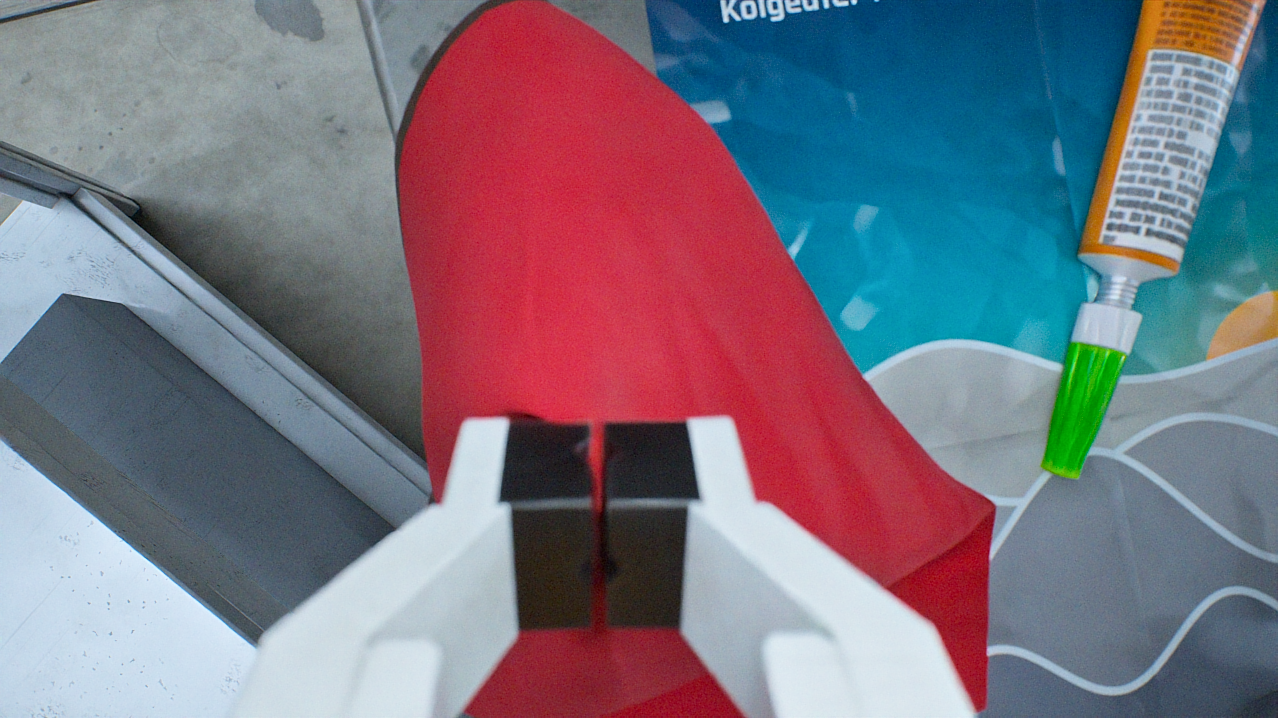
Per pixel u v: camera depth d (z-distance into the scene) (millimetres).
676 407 112
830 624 63
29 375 769
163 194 1027
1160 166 163
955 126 182
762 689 62
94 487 382
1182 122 163
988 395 180
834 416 137
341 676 58
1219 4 164
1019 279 181
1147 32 168
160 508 409
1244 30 165
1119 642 179
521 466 83
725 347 127
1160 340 182
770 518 76
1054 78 183
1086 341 170
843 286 179
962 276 180
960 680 150
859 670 60
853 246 180
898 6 182
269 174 1034
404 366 1032
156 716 358
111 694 358
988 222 181
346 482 876
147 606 360
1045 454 176
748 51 180
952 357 180
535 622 86
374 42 178
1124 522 180
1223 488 181
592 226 118
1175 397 181
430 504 178
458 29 160
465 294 120
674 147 142
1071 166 182
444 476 129
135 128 1029
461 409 109
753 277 141
